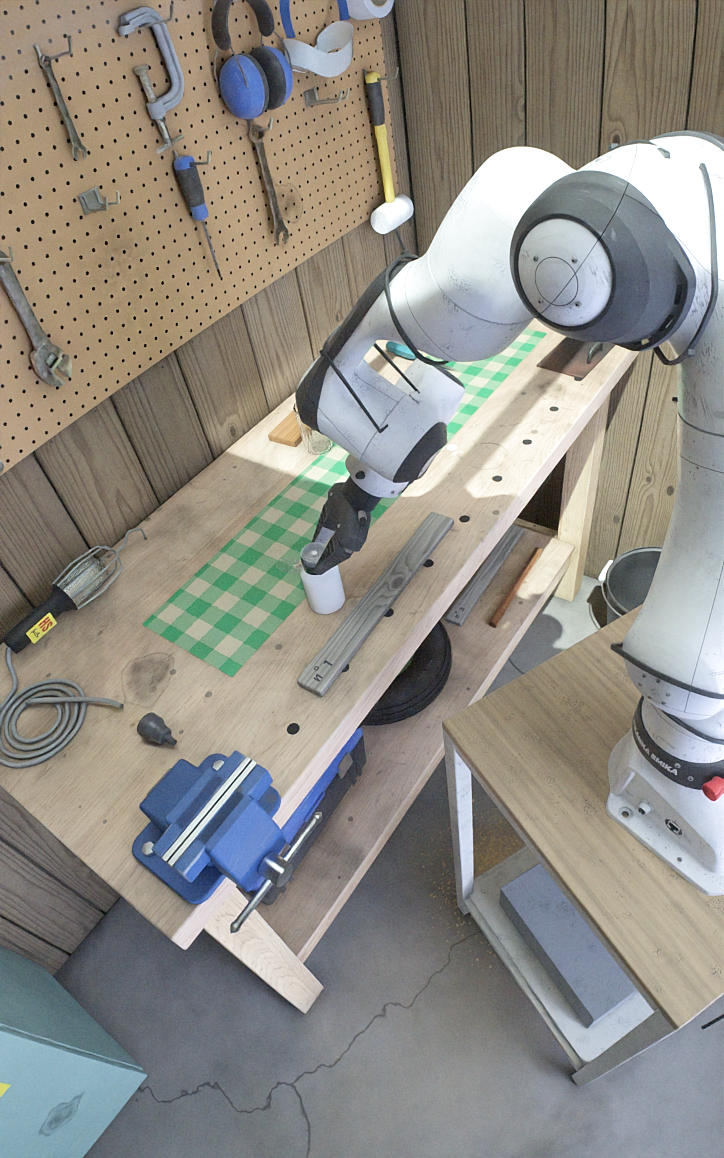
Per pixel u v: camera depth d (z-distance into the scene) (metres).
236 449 1.409
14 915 1.394
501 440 1.300
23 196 0.873
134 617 1.131
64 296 0.982
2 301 0.909
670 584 0.531
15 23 0.762
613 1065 0.945
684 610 0.517
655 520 1.850
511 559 1.920
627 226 0.374
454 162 1.488
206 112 1.047
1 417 0.974
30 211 0.889
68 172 0.909
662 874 0.752
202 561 1.197
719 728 0.638
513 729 0.904
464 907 1.481
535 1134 1.234
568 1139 1.219
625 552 1.850
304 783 0.909
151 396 1.215
